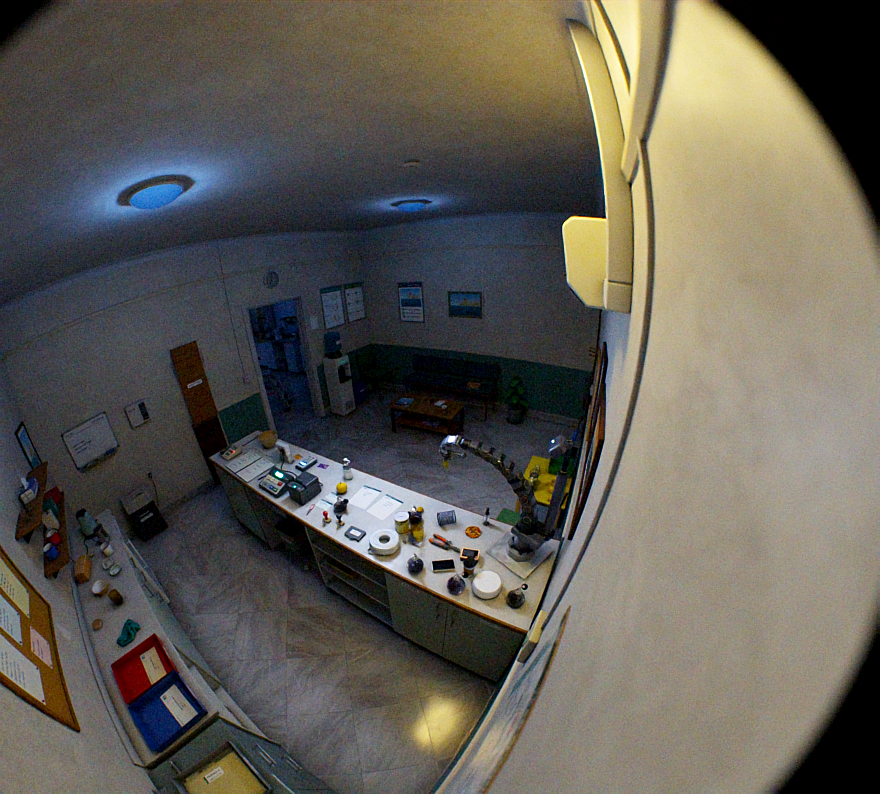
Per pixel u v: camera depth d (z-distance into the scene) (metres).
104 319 2.432
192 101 0.547
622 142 0.375
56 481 2.240
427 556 1.639
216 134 0.833
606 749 0.087
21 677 0.342
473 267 4.264
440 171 1.835
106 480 2.763
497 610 1.282
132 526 3.084
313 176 1.716
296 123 0.926
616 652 0.165
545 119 0.860
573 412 4.261
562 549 1.398
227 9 0.211
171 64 0.330
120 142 0.578
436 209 3.410
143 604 1.379
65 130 0.330
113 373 2.661
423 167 1.739
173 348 3.197
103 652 1.036
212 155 1.016
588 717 0.140
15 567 0.724
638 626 0.149
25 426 1.817
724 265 0.100
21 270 1.077
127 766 0.485
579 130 0.880
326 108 0.839
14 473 1.211
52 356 2.034
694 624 0.081
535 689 0.382
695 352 0.164
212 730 0.821
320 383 5.288
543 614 0.803
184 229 2.211
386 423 5.049
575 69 0.434
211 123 0.734
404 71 0.615
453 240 4.235
